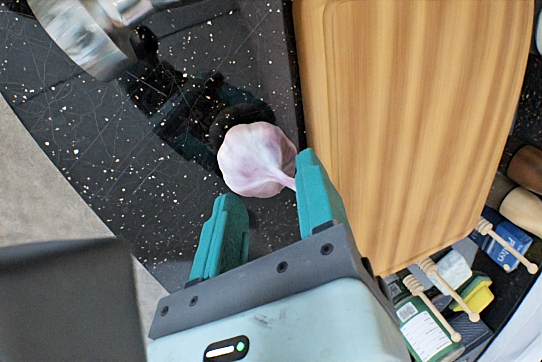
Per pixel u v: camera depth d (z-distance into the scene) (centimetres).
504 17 20.3
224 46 17.1
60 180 105.0
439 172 27.7
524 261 32.3
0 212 102.4
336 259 8.9
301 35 16.9
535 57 26.5
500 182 37.0
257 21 16.9
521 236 41.0
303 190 14.3
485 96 24.3
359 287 8.0
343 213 14.6
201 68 17.3
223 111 19.3
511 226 43.0
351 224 27.4
